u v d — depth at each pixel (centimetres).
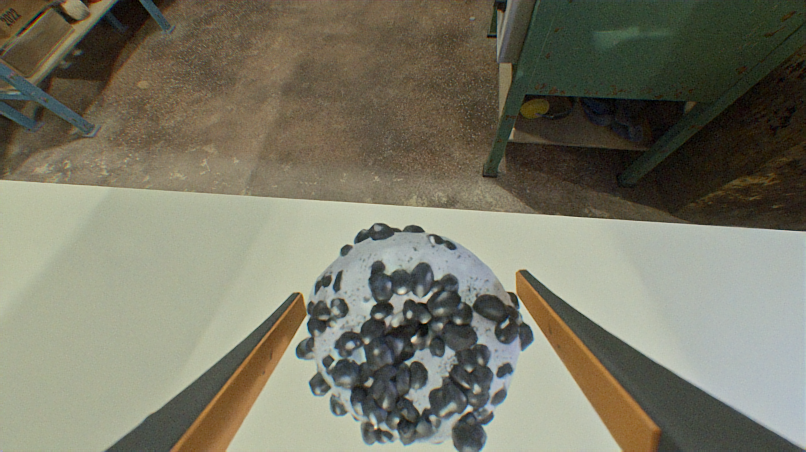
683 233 25.9
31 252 29.3
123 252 28.6
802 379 20.8
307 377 22.9
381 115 131.9
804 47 66.8
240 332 24.7
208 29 169.2
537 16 60.2
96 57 164.3
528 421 20.8
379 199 113.1
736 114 81.2
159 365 23.9
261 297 25.8
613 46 63.9
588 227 26.7
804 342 21.8
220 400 6.9
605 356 6.6
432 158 119.9
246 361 8.0
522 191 110.7
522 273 11.3
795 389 20.6
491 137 122.6
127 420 22.4
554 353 22.5
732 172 81.0
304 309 12.0
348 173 119.2
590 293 24.2
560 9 58.8
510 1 62.6
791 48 59.2
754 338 22.1
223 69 152.8
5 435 22.5
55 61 124.6
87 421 22.5
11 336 25.7
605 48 64.5
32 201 32.0
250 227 28.9
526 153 118.0
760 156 74.0
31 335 25.7
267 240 28.2
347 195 114.8
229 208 30.0
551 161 115.6
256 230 28.7
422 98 134.8
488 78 137.7
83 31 132.9
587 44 64.3
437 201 111.2
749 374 21.1
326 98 138.6
